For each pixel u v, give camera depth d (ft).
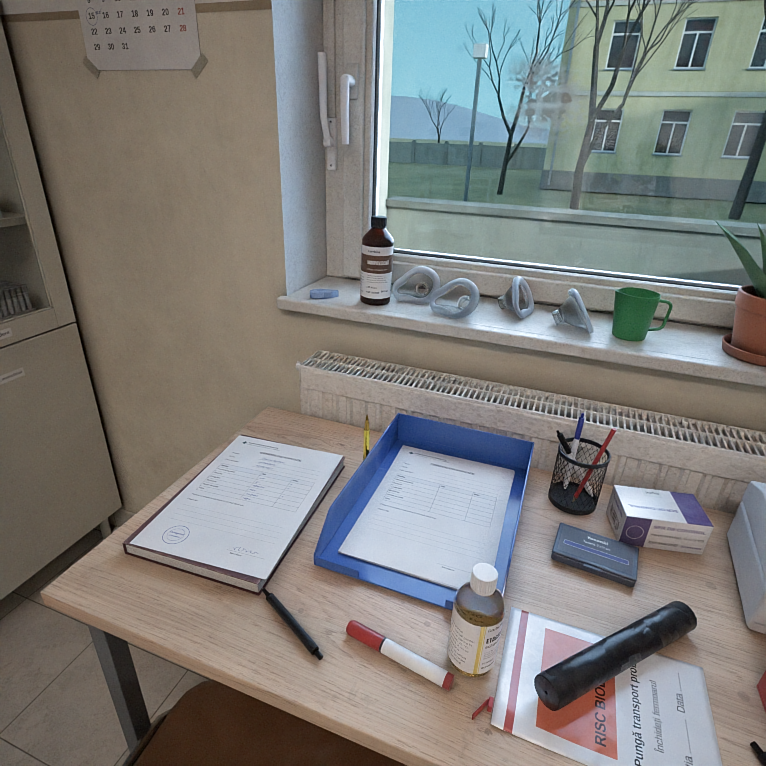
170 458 5.127
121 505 5.653
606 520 2.662
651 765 1.620
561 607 2.158
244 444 3.064
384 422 3.465
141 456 5.288
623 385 3.189
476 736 1.683
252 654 1.921
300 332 3.917
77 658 4.473
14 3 3.652
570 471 2.795
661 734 1.706
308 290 3.958
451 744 1.659
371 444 3.241
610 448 2.928
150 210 3.963
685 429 2.888
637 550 2.394
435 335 3.516
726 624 2.107
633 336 3.143
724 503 2.822
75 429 4.903
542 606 2.160
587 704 1.789
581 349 3.098
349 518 2.580
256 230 3.693
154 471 5.312
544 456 3.106
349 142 3.769
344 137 3.608
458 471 2.950
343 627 2.038
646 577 2.322
